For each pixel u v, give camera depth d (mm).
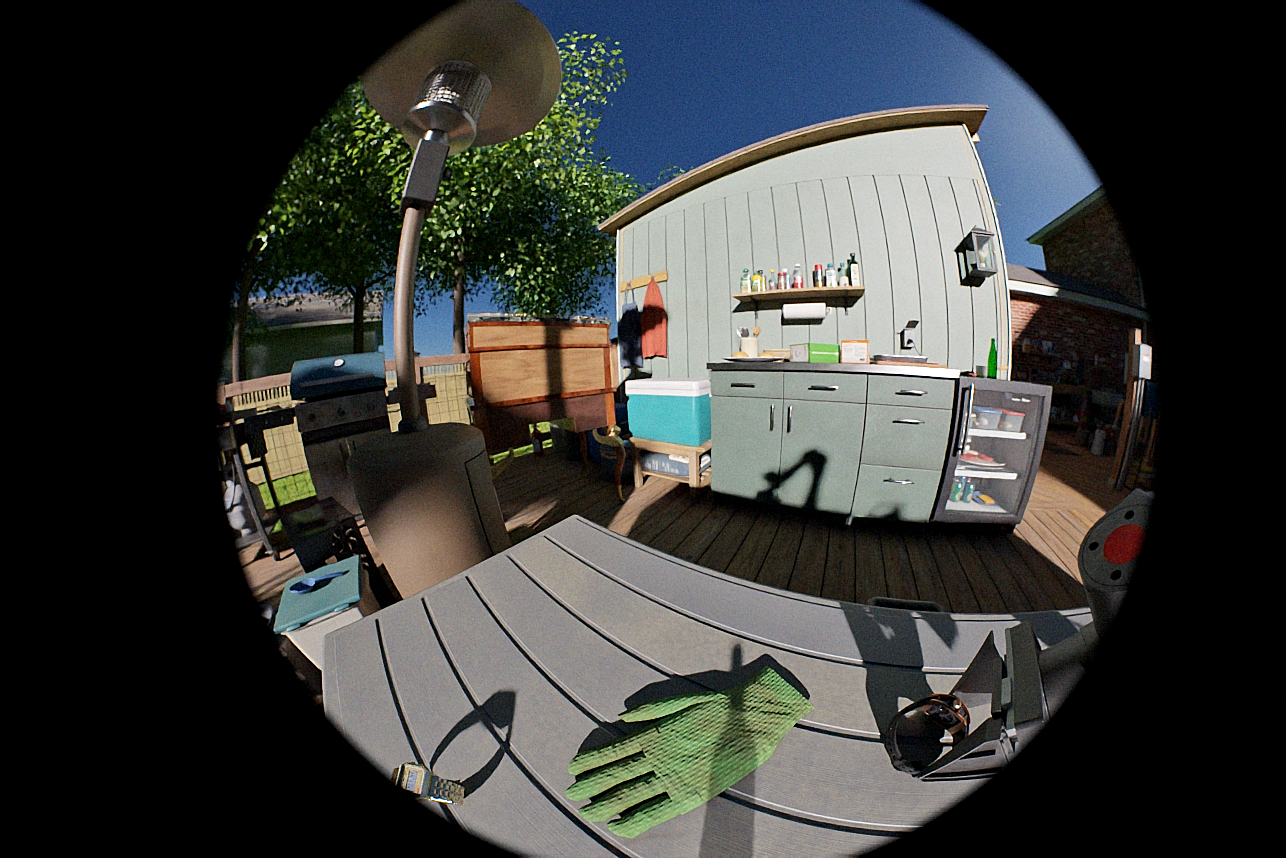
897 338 1443
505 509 1537
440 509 476
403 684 107
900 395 1042
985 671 79
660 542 1311
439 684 130
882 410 1098
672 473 1857
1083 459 1130
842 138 1237
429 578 433
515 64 367
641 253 2313
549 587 328
